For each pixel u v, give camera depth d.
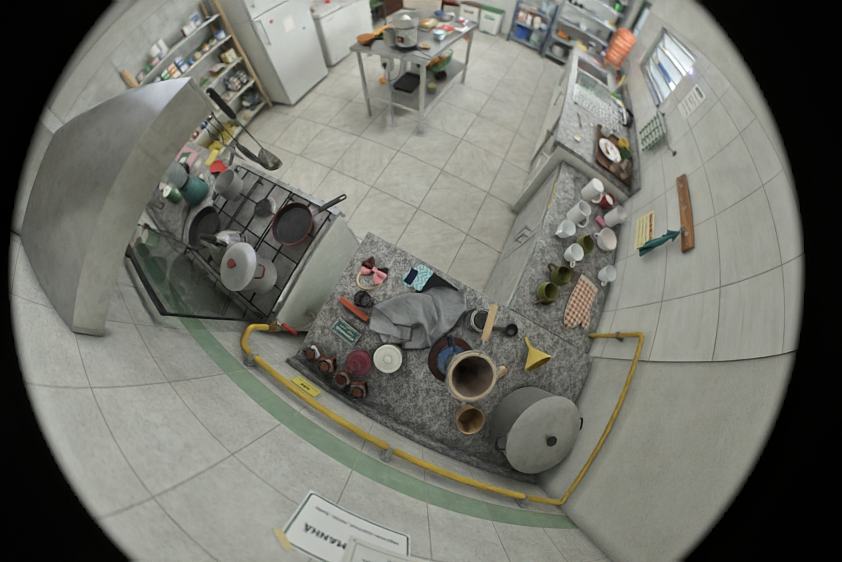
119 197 0.189
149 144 0.205
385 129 2.199
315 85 2.437
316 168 2.115
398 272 0.977
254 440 0.353
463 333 0.920
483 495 0.529
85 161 0.111
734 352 0.183
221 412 0.358
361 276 0.977
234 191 1.018
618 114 1.206
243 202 1.062
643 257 0.807
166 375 0.310
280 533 0.177
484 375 0.601
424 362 0.900
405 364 0.899
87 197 0.133
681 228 0.557
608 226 1.094
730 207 0.273
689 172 0.523
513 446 0.627
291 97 2.212
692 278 0.460
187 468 0.176
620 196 1.104
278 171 2.130
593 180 1.026
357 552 0.202
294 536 0.185
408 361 0.902
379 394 0.875
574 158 1.133
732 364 0.178
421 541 0.276
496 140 2.155
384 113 2.255
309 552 0.167
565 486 0.568
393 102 1.932
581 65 1.503
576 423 0.628
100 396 0.118
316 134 2.219
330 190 2.054
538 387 0.860
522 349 0.898
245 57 1.560
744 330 0.163
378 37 1.410
